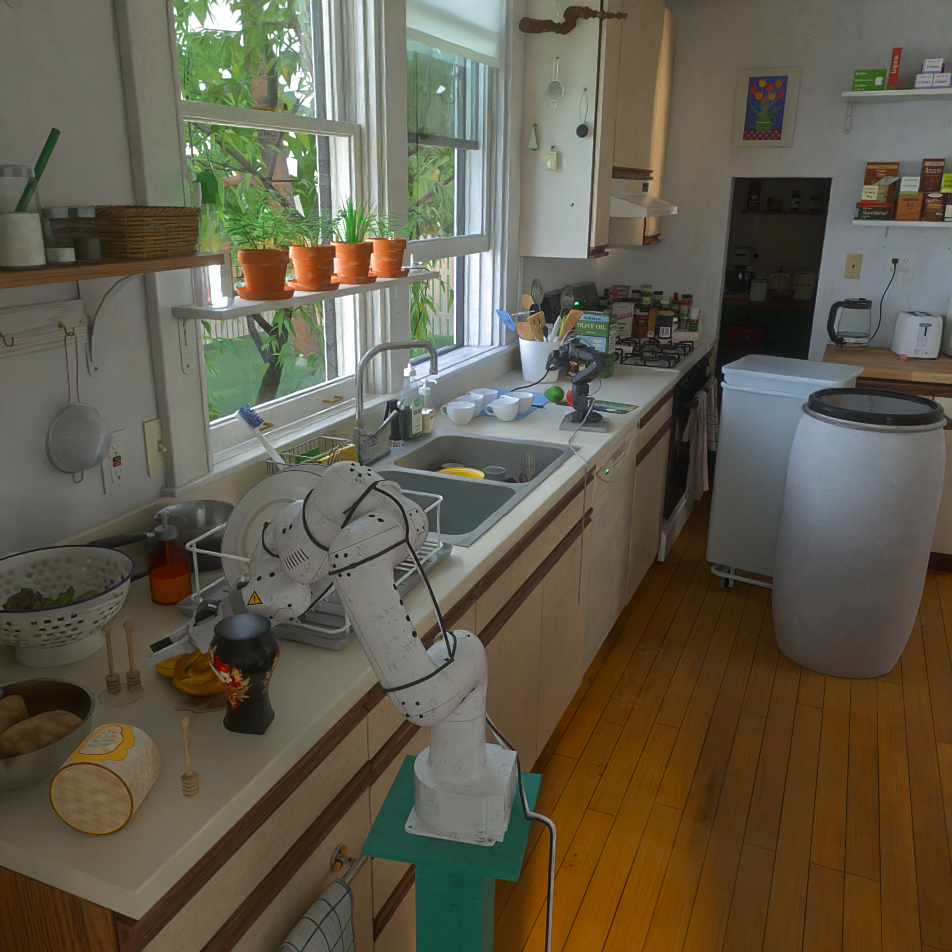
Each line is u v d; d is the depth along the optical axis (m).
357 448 2.384
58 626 1.332
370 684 1.404
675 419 3.764
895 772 2.634
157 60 1.680
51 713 1.129
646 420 3.283
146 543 1.773
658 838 2.353
